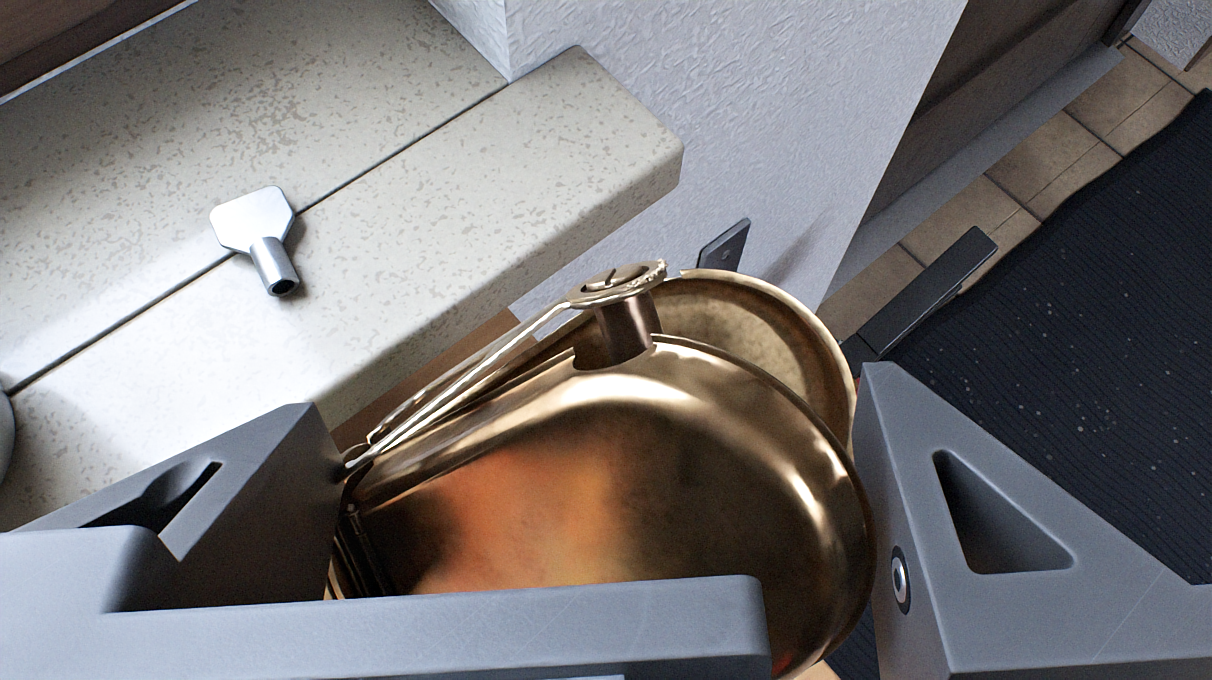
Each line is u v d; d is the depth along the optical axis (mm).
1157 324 1385
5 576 85
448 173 315
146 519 110
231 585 104
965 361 1347
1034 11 1257
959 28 1096
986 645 100
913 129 1232
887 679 128
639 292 133
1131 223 1459
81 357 282
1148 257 1434
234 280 295
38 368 280
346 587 148
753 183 578
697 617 77
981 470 115
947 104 1255
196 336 286
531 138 322
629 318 136
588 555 131
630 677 78
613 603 79
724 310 165
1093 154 1520
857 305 1386
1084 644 99
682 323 165
